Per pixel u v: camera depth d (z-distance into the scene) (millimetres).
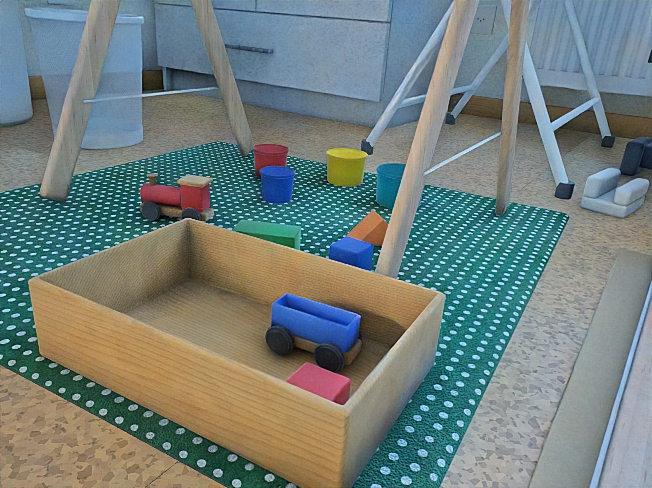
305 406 341
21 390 451
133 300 558
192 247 610
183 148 1215
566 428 440
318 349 472
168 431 409
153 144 1230
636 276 719
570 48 1595
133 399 434
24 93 1313
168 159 1101
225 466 382
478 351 534
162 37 1867
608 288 680
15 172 976
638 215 977
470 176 1152
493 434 437
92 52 810
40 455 390
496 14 1766
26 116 1328
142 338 403
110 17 821
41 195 806
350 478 362
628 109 1644
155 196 784
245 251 573
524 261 743
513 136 811
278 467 372
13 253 667
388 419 410
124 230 753
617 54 1535
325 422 337
